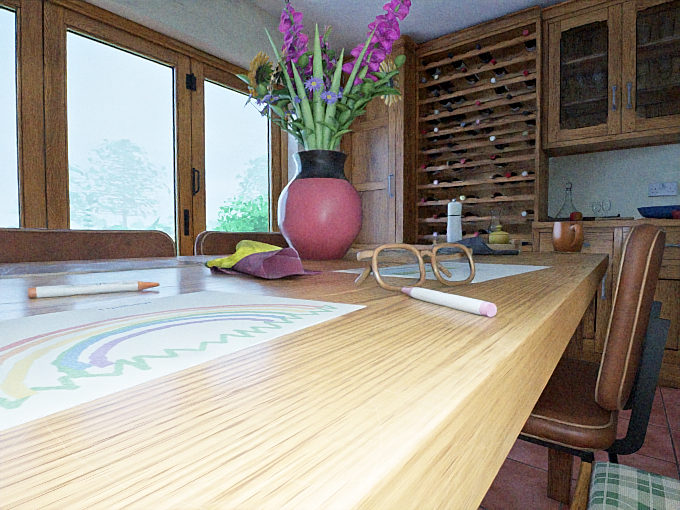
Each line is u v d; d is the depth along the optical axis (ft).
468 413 0.339
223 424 0.284
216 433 0.271
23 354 0.448
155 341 0.512
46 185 5.612
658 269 2.151
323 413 0.303
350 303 0.827
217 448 0.251
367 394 0.340
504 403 0.445
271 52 8.567
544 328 0.657
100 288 0.974
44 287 0.906
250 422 0.287
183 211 7.415
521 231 9.327
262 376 0.385
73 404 0.312
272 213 9.291
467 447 0.340
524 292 0.986
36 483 0.210
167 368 0.404
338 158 2.549
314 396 0.336
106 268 1.714
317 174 2.485
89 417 0.292
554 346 0.766
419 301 0.850
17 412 0.295
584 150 8.566
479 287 1.093
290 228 2.473
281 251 1.497
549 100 8.142
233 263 1.603
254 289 1.060
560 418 2.251
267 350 0.476
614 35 7.357
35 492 0.202
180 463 0.233
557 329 0.793
